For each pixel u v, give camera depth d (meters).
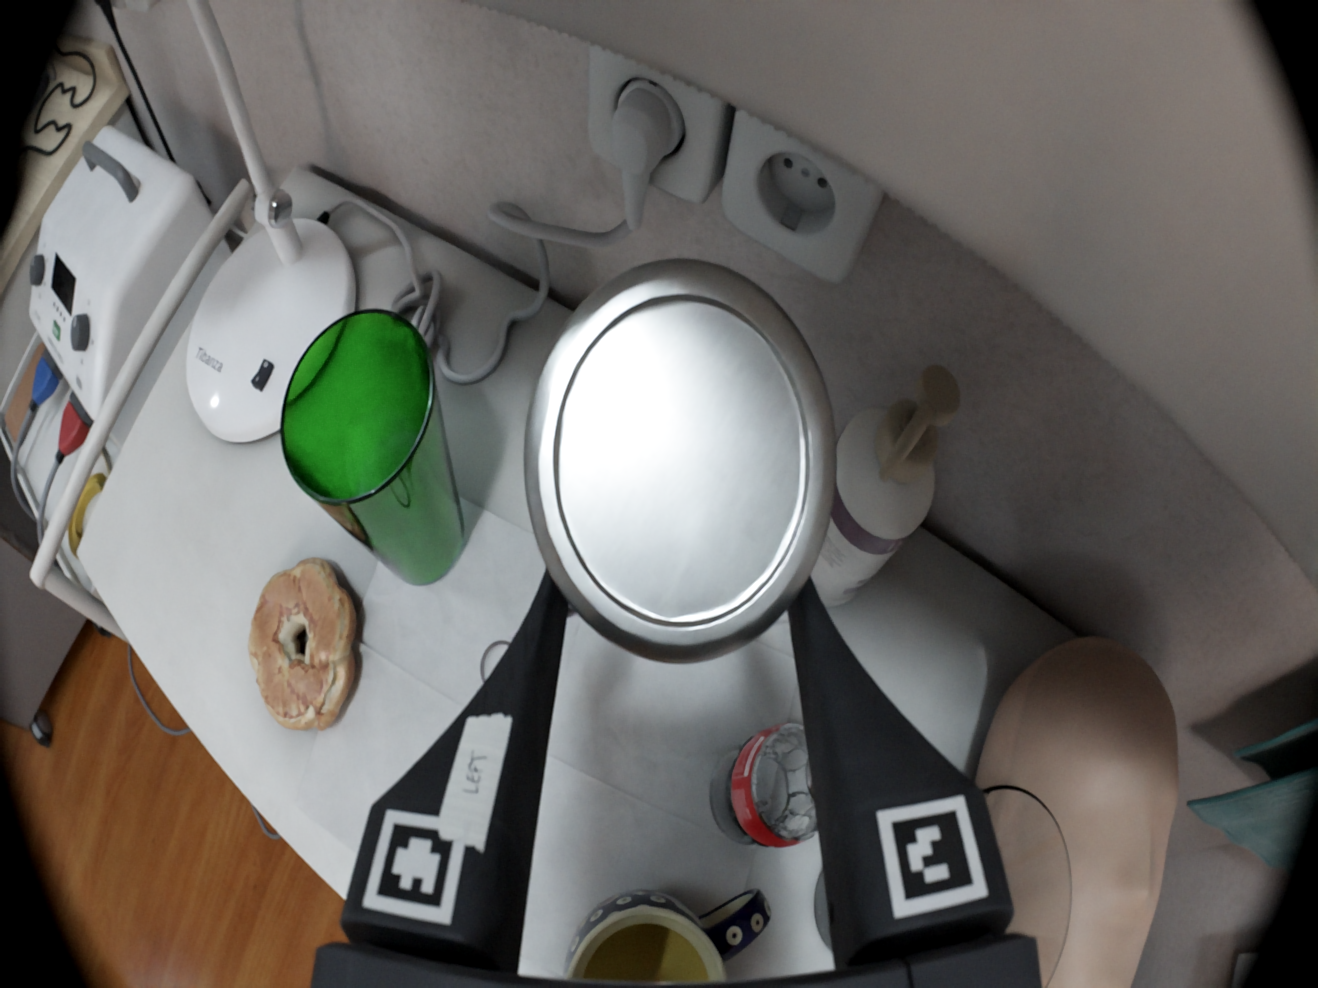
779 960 0.352
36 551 0.843
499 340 0.470
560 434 0.143
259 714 0.368
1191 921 0.581
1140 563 0.366
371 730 0.376
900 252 0.323
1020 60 0.090
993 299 0.307
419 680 0.391
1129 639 0.428
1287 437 0.094
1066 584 0.432
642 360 0.144
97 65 0.577
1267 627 0.311
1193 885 0.612
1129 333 0.112
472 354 0.475
